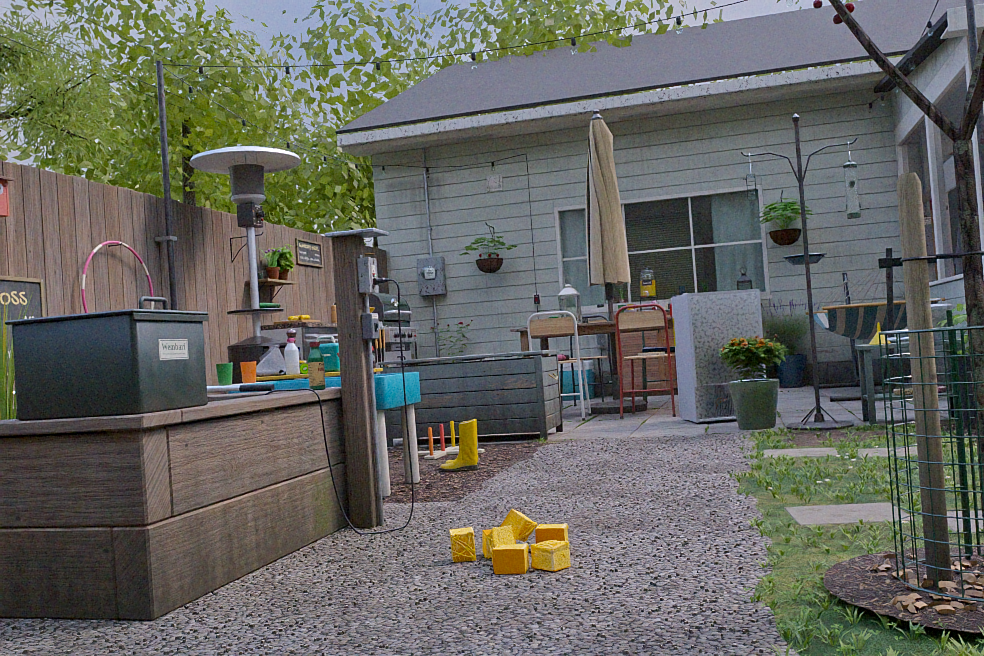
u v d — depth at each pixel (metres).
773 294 9.434
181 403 2.291
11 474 2.220
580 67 11.675
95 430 2.134
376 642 1.844
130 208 6.124
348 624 1.984
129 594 2.130
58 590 2.184
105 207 5.879
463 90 11.592
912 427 4.914
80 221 5.642
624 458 4.492
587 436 5.697
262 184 6.666
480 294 10.275
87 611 2.161
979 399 1.864
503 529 2.436
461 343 10.334
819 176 9.314
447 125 9.853
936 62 7.105
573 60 12.495
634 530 2.763
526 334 7.374
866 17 11.371
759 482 3.422
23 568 2.211
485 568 2.411
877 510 2.791
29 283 5.183
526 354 5.655
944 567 1.874
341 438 3.166
